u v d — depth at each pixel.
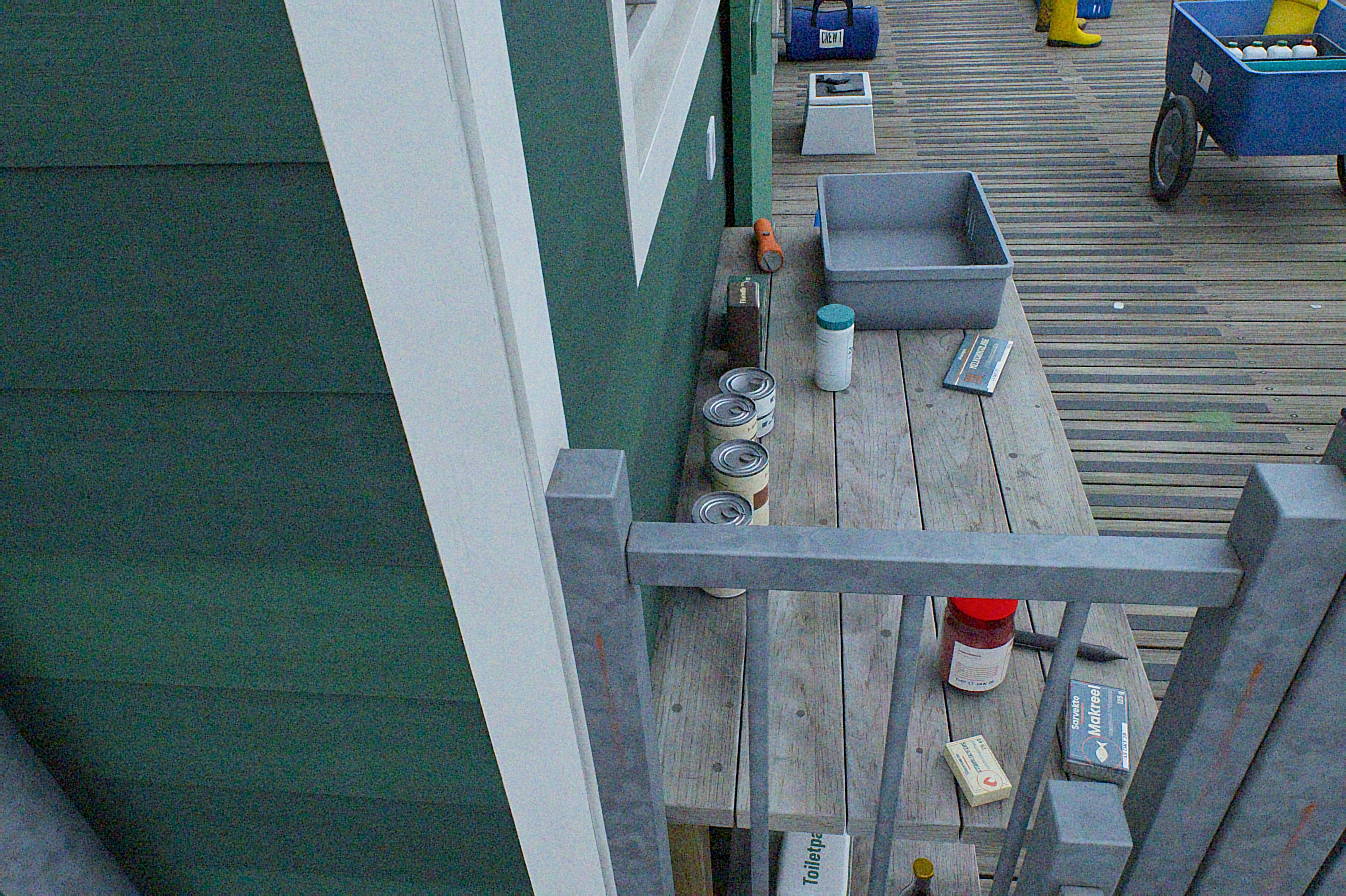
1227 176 4.079
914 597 0.666
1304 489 0.584
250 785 0.866
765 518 1.279
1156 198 3.955
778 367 1.597
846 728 1.040
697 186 1.509
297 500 0.646
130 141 0.500
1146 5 6.151
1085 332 3.195
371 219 0.510
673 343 1.279
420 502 0.634
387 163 0.490
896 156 4.467
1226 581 0.616
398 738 0.801
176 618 0.737
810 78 4.640
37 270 0.558
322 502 0.644
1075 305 3.337
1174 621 2.217
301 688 0.769
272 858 0.944
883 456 1.398
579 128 0.714
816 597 1.191
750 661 0.728
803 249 1.925
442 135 0.477
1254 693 0.660
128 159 0.506
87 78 0.483
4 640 0.777
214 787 0.883
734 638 1.148
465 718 0.775
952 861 1.543
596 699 0.746
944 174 1.881
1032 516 1.281
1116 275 3.482
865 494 1.336
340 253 0.529
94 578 0.721
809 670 1.104
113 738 0.848
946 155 4.440
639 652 0.736
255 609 0.721
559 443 0.660
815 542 0.653
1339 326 3.134
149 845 0.957
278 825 0.908
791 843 1.375
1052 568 0.626
